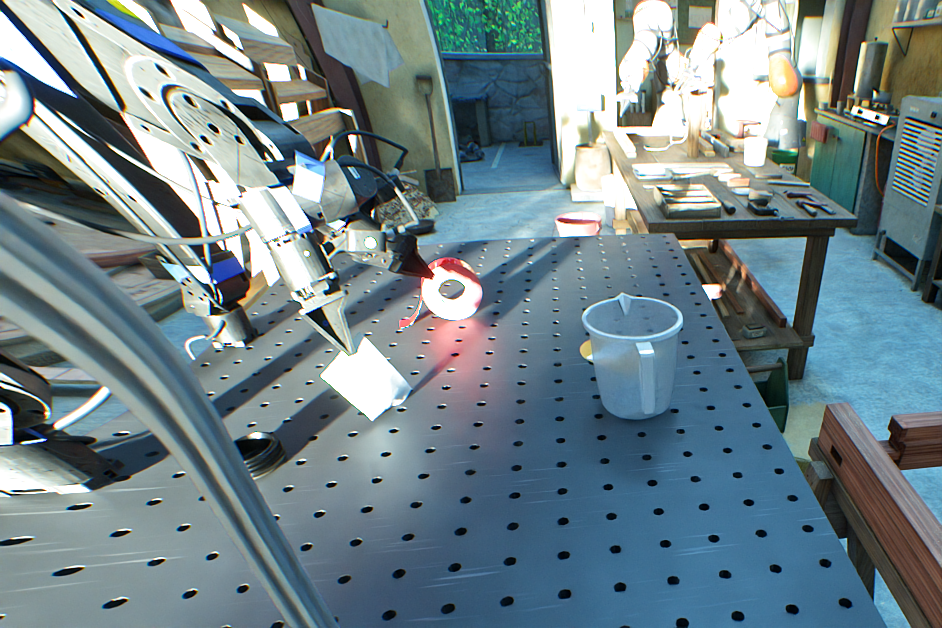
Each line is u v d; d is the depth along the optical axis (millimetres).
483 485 655
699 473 681
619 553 578
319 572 550
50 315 228
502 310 1022
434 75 4504
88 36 514
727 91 4988
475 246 1290
